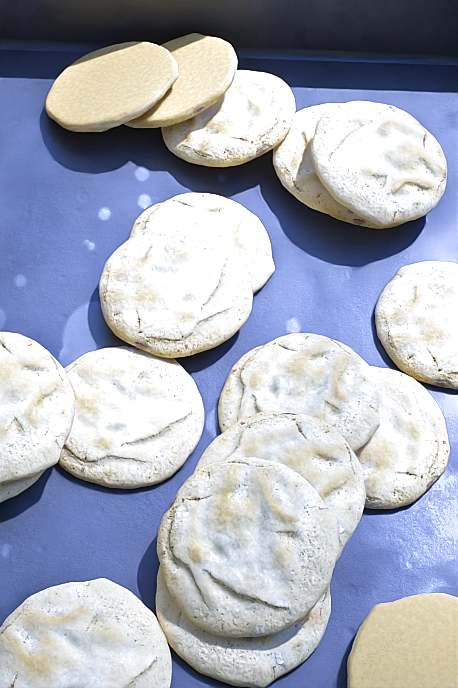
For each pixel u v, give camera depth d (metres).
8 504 0.638
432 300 0.715
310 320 0.717
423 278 0.726
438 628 0.598
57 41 0.833
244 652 0.589
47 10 0.810
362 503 0.618
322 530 0.593
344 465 0.624
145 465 0.645
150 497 0.645
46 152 0.780
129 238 0.738
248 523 0.596
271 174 0.781
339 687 0.593
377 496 0.642
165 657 0.588
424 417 0.673
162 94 0.764
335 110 0.755
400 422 0.668
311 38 0.834
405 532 0.643
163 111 0.767
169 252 0.711
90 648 0.585
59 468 0.652
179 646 0.593
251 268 0.723
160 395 0.668
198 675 0.592
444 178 0.754
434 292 0.722
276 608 0.584
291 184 0.752
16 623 0.591
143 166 0.779
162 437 0.655
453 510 0.652
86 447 0.646
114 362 0.679
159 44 0.837
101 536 0.631
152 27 0.824
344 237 0.755
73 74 0.806
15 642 0.583
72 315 0.709
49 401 0.638
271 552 0.590
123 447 0.648
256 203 0.767
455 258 0.751
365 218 0.728
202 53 0.796
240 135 0.761
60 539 0.629
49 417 0.633
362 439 0.645
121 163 0.779
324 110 0.781
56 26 0.822
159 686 0.580
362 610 0.617
